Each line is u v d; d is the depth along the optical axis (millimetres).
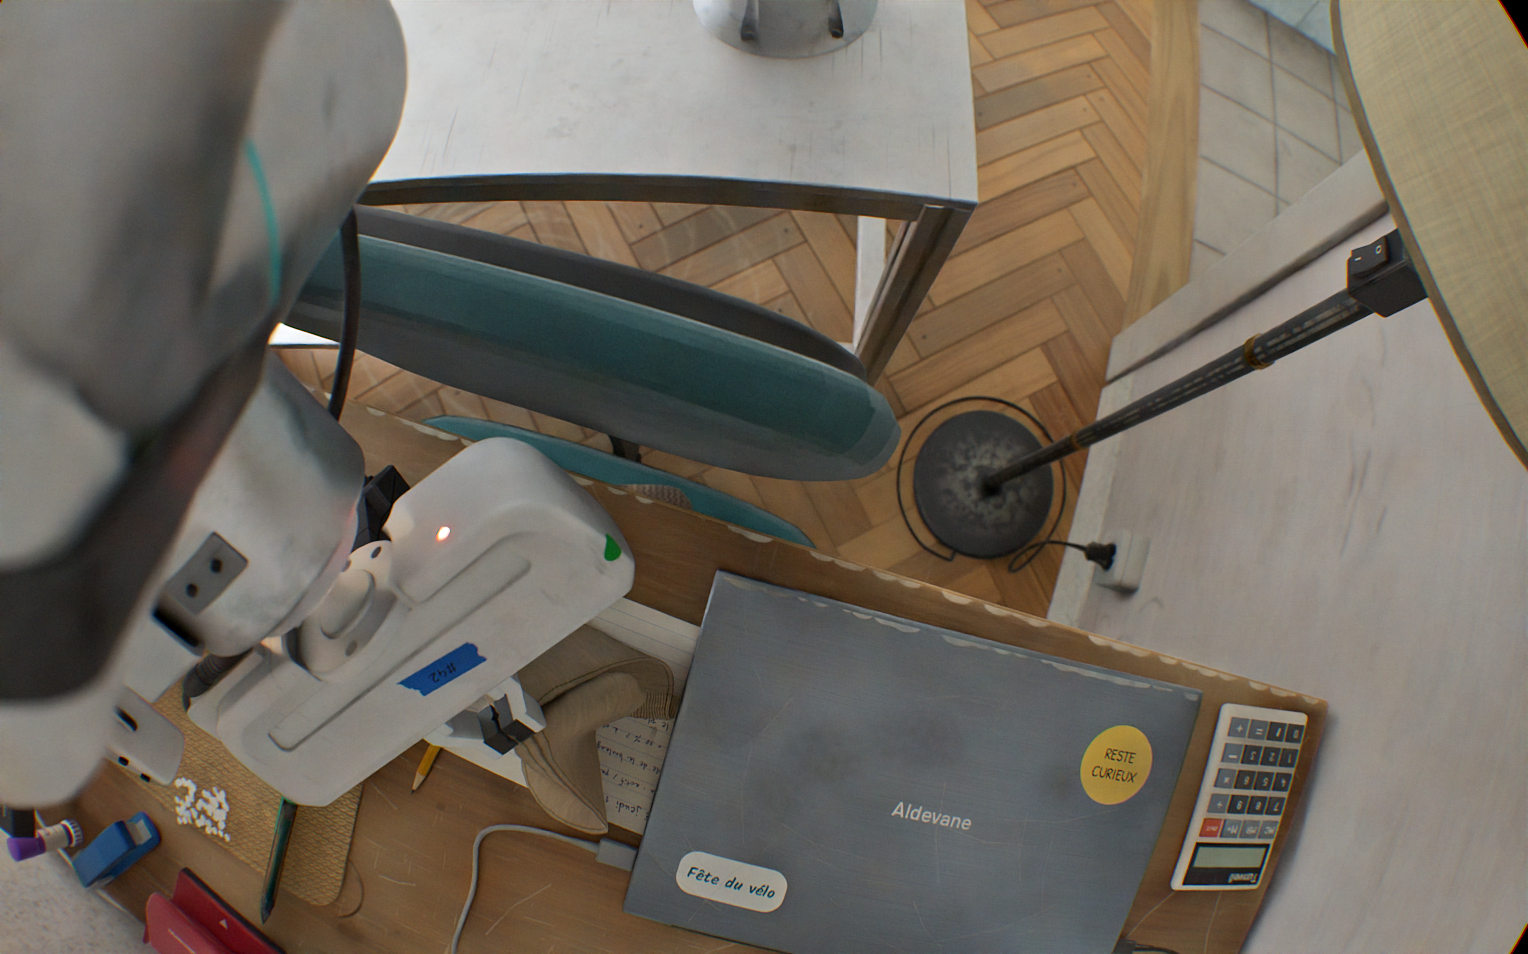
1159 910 455
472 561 271
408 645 291
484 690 316
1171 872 459
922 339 1263
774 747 454
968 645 460
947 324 1266
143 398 74
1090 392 1252
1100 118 1314
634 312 286
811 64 604
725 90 601
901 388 1254
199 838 464
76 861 422
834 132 596
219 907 446
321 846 463
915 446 1243
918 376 1256
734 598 465
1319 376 631
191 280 74
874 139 595
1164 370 1041
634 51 608
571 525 285
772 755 454
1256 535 693
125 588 69
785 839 448
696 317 301
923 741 454
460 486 285
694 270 1279
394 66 180
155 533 79
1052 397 1251
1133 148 1307
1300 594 586
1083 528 1171
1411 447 466
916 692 457
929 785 451
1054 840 445
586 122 599
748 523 738
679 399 290
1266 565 659
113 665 72
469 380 425
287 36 122
